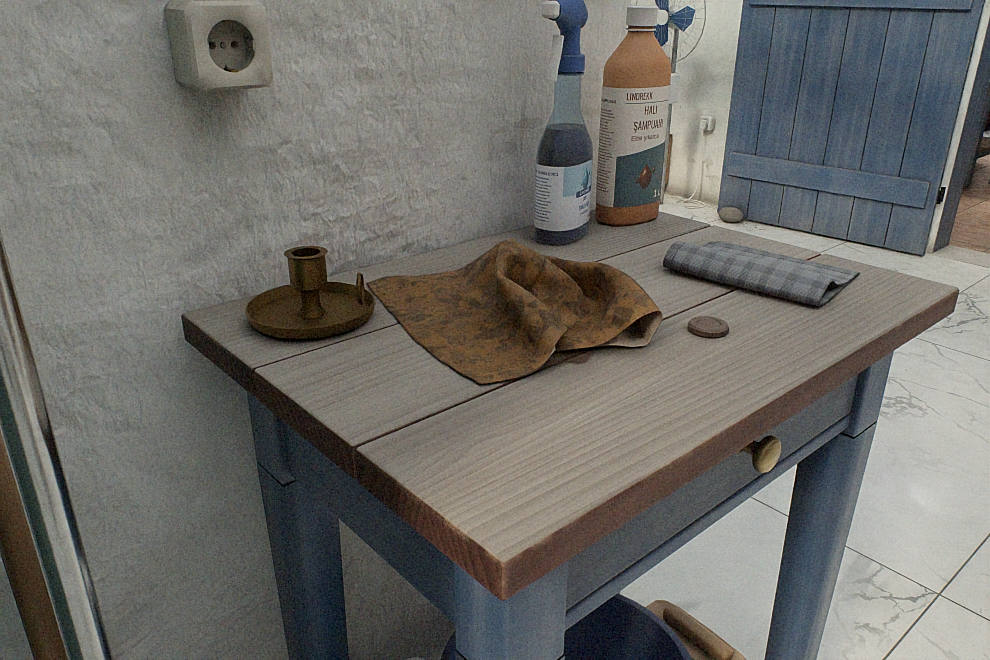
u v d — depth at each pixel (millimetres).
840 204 3529
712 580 1521
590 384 565
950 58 3074
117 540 722
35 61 563
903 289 750
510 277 644
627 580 572
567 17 780
